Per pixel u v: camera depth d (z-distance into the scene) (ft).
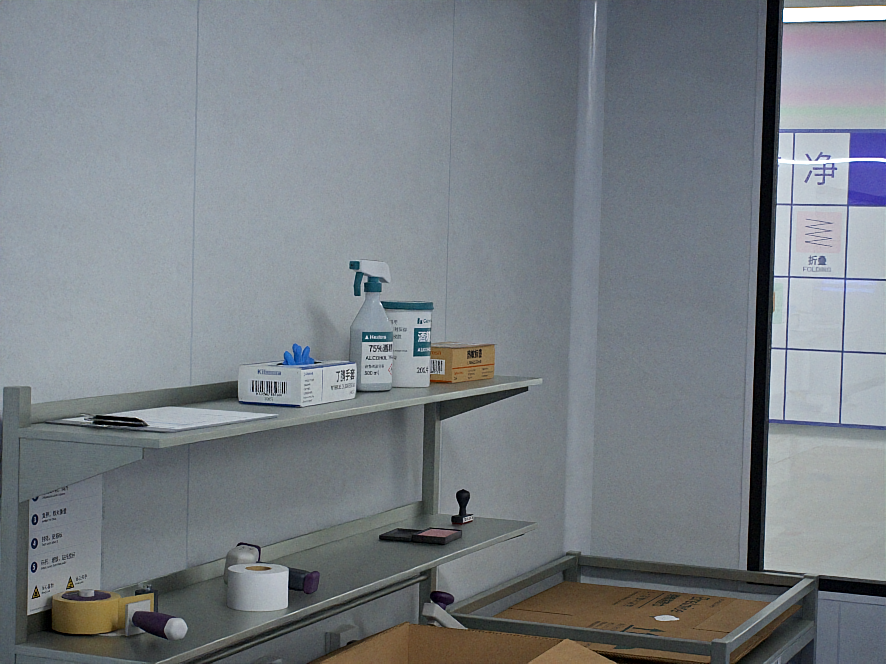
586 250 16.934
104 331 9.879
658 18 16.623
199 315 10.783
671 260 16.646
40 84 9.258
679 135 16.580
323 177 12.172
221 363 11.043
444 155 14.016
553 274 16.389
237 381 10.978
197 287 10.748
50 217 9.384
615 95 16.805
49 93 9.331
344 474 12.658
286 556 11.634
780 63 16.321
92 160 9.706
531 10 15.595
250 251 11.310
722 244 16.457
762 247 16.309
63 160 9.467
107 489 9.972
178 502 10.657
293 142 11.764
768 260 16.291
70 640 9.057
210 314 10.899
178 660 8.810
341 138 12.392
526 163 15.644
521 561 15.953
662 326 16.699
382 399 11.098
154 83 10.228
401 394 11.507
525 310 15.776
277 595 9.924
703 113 16.487
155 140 10.263
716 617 15.220
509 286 15.401
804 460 23.851
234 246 11.126
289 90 11.684
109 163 9.854
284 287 11.737
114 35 9.846
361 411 10.557
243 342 11.279
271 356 11.617
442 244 14.055
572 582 16.635
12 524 8.910
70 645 8.947
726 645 13.164
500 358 15.282
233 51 11.014
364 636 13.071
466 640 11.448
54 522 9.329
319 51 12.041
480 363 12.940
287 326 11.797
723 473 16.519
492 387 12.428
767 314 16.310
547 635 13.707
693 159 16.537
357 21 12.539
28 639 9.055
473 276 14.659
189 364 10.703
